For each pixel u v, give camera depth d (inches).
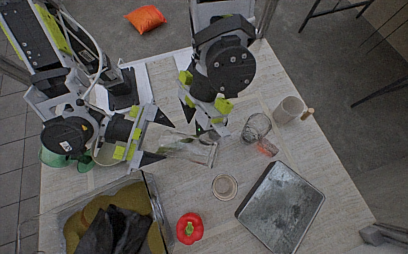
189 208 21.70
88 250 18.06
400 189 34.15
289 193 20.29
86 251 18.02
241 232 20.70
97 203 20.26
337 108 64.21
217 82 7.72
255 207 19.75
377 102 65.11
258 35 31.60
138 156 14.98
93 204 20.05
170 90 28.31
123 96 26.65
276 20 82.03
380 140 59.48
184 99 12.72
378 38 77.44
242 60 7.16
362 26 80.32
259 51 31.40
